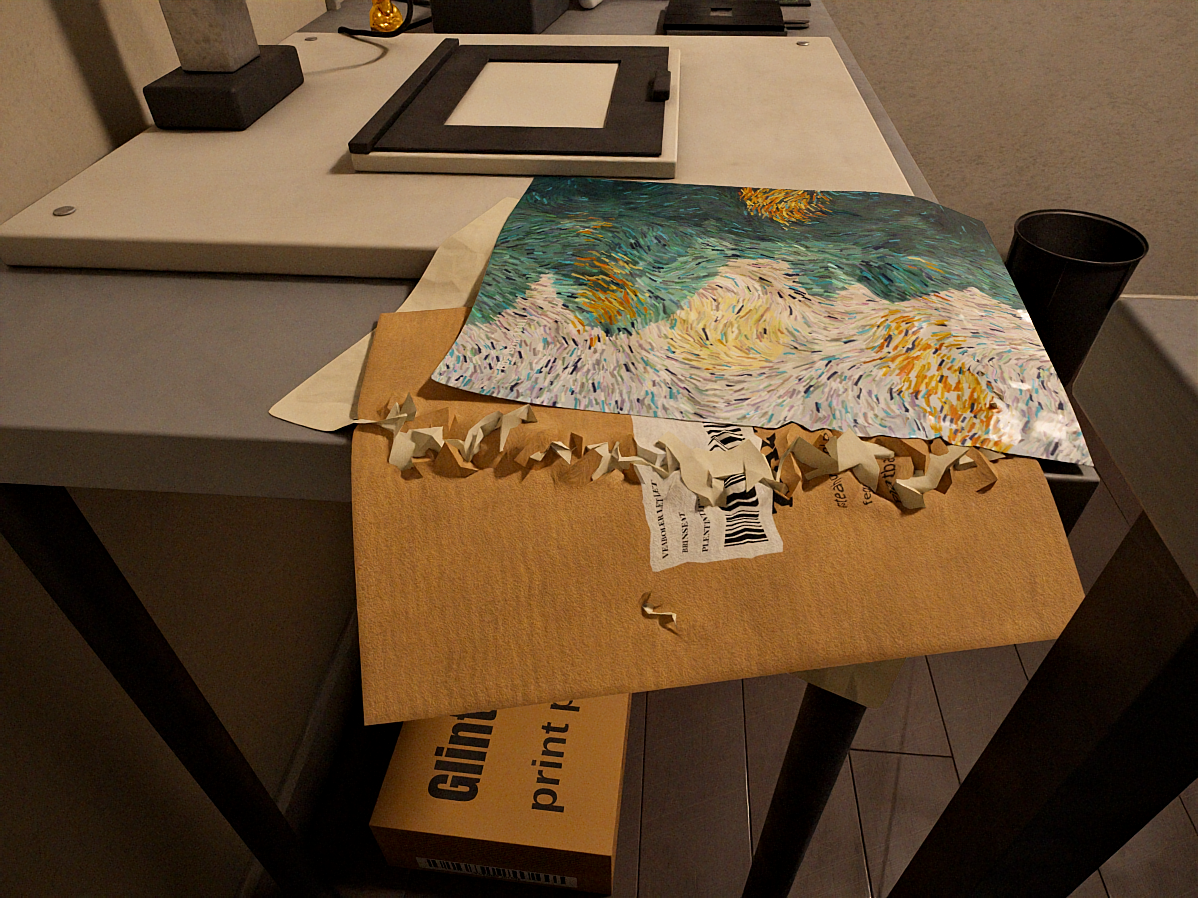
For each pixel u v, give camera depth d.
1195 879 0.927
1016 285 1.554
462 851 0.888
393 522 0.312
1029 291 1.531
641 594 0.296
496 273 0.404
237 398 0.353
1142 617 0.231
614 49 0.658
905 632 0.284
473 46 0.672
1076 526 1.360
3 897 0.530
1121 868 0.937
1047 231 1.629
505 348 0.368
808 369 0.346
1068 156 1.581
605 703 0.981
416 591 0.305
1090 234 1.602
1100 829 0.289
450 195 0.469
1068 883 0.324
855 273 0.387
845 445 0.309
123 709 0.643
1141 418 0.204
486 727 0.958
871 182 0.475
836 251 0.400
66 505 0.458
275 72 0.596
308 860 0.822
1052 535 0.294
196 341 0.390
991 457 0.307
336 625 1.075
